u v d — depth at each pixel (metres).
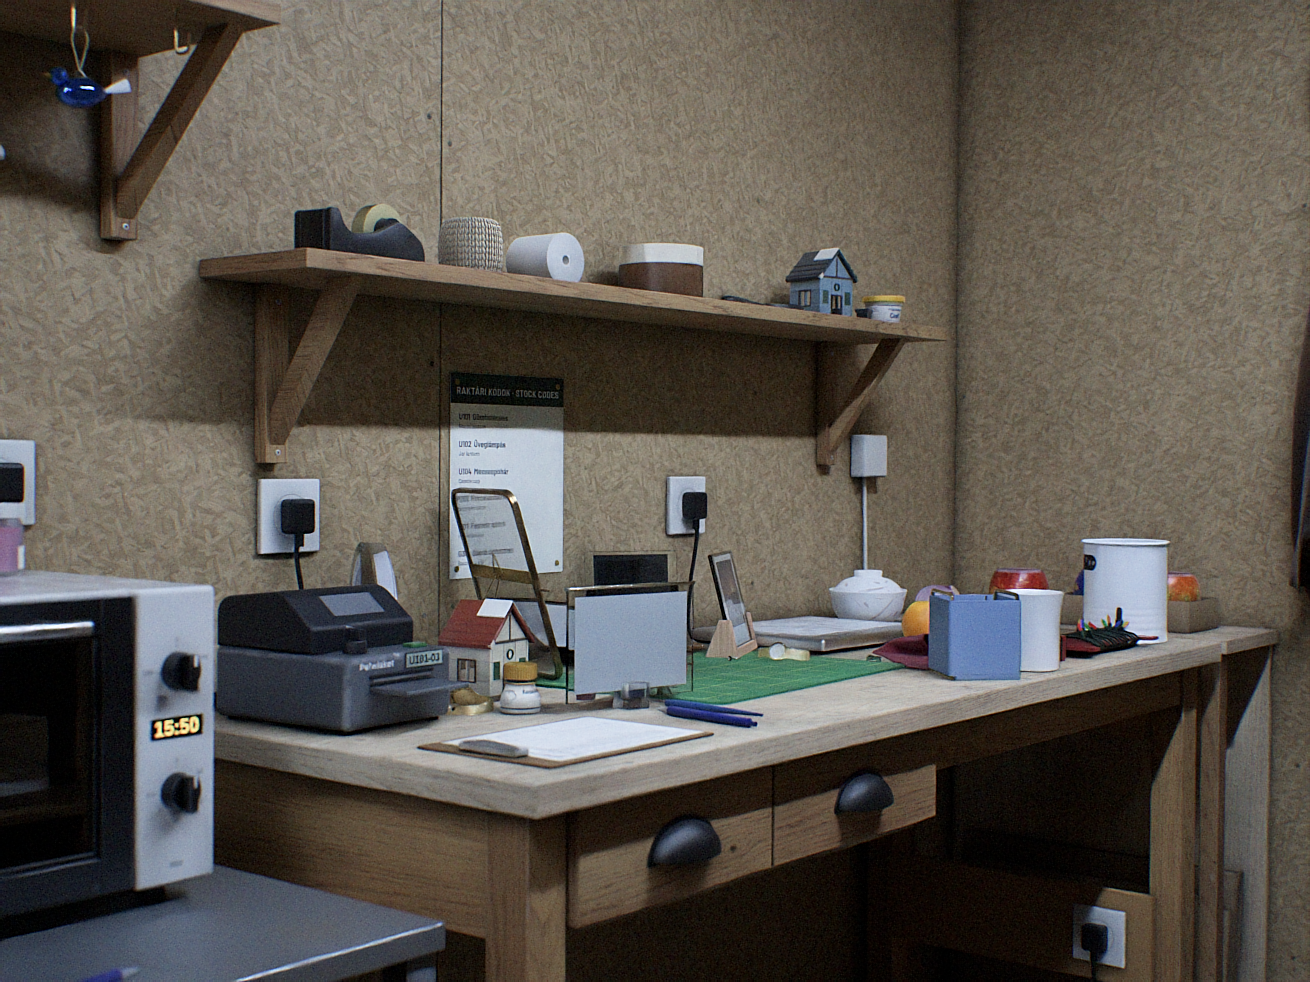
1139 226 2.913
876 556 2.937
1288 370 2.757
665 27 2.469
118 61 1.750
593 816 1.497
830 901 2.844
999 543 3.085
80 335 1.746
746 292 2.633
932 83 3.056
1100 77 2.955
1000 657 2.102
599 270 2.366
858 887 2.911
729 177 2.594
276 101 1.933
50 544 1.724
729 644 2.286
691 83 2.518
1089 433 2.974
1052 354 3.016
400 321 2.084
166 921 1.356
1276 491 2.771
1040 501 3.034
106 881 1.354
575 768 1.484
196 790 1.391
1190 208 2.857
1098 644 2.373
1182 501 2.870
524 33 2.243
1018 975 2.982
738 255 2.615
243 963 1.245
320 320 1.851
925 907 2.799
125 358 1.788
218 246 1.875
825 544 2.814
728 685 2.008
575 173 2.325
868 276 2.902
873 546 2.929
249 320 1.909
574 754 1.532
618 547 2.408
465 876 1.506
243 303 1.903
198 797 1.393
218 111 1.872
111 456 1.777
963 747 2.036
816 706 1.867
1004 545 3.079
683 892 1.598
